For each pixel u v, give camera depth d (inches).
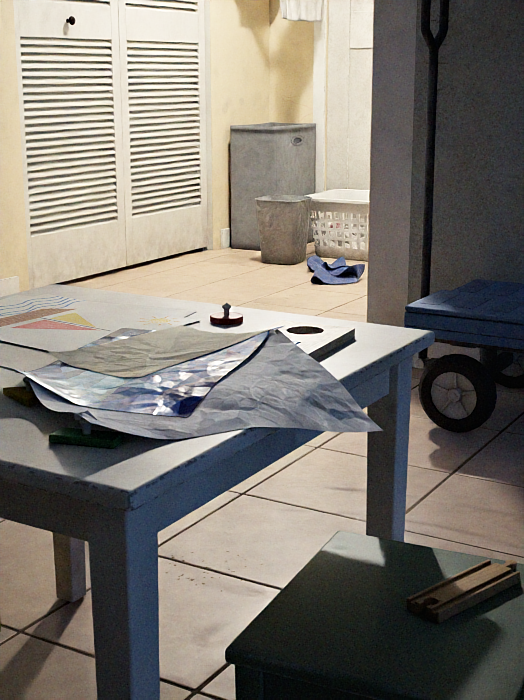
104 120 164.61
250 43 194.00
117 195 168.39
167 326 51.66
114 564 33.50
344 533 47.70
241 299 150.77
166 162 179.56
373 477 51.82
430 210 100.41
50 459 34.20
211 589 66.39
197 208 187.86
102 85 162.97
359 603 41.43
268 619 40.24
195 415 38.20
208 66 184.44
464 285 105.84
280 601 41.60
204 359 44.03
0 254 146.64
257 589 66.38
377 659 37.48
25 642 60.26
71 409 38.60
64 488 32.78
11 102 144.87
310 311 143.13
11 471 33.81
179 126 180.38
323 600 41.67
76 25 155.51
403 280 114.81
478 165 107.95
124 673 34.35
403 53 109.47
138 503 31.86
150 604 34.56
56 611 63.71
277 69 199.83
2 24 141.72
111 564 33.57
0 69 142.41
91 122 161.81
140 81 169.92
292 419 38.69
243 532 74.57
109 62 163.70
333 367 44.73
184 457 34.34
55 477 32.94
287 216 174.30
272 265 177.15
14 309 55.44
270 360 43.87
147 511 33.72
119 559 33.35
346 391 42.26
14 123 145.84
